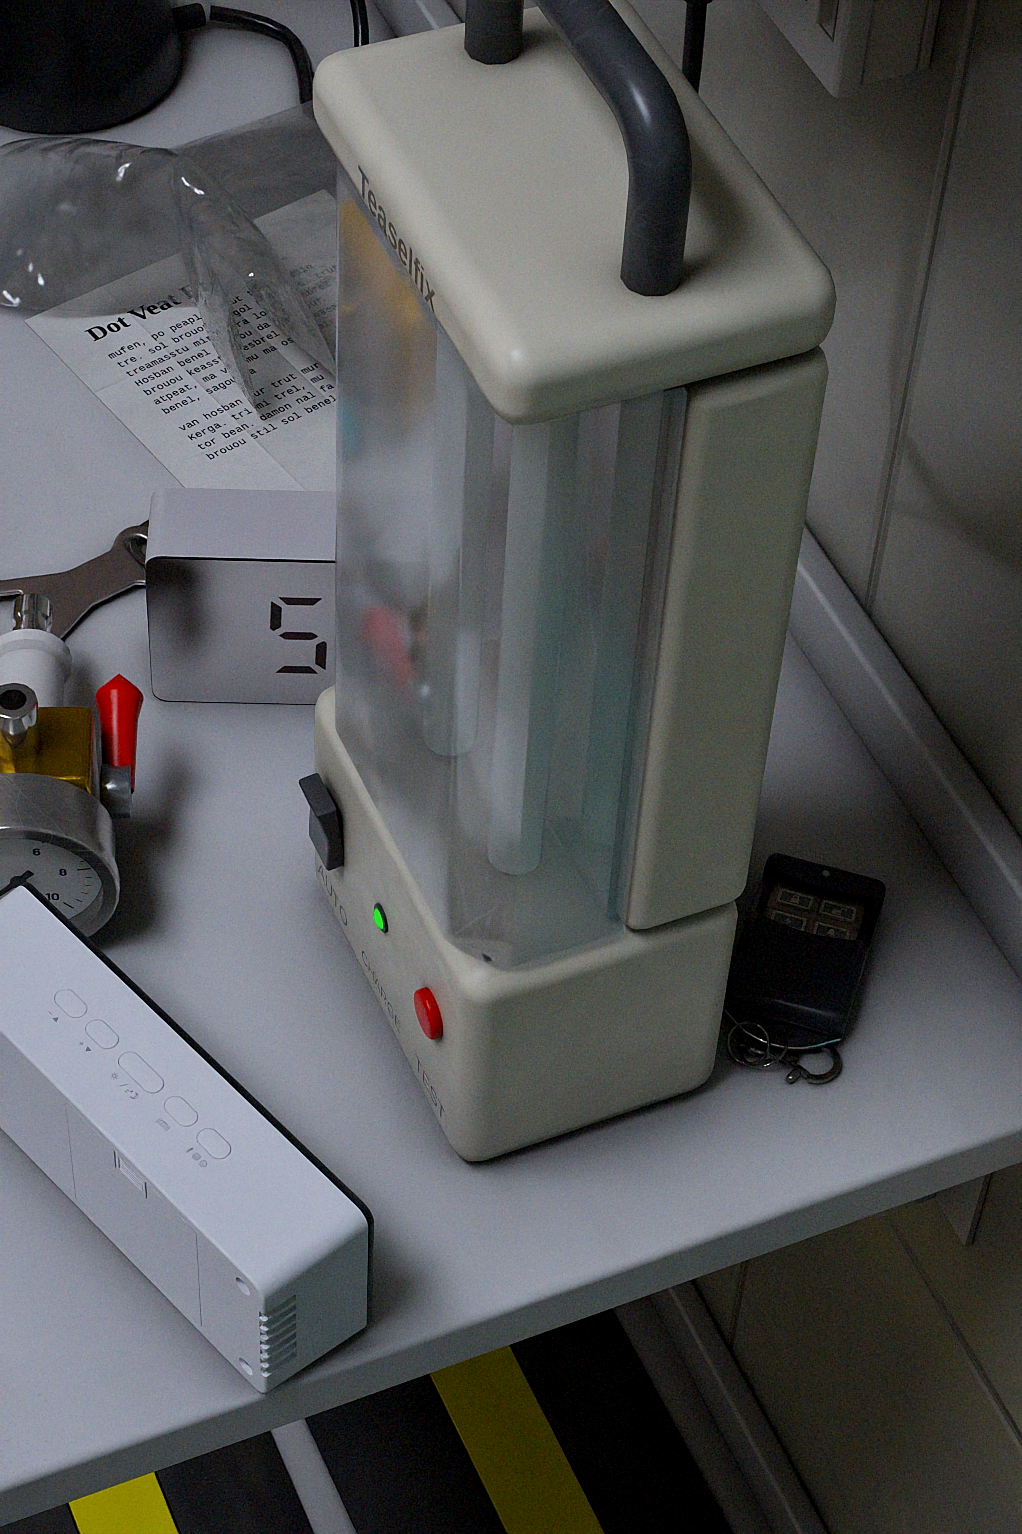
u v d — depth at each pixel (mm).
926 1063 900
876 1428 1173
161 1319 835
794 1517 1258
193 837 943
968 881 934
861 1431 1189
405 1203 862
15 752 888
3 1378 822
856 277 918
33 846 882
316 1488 1290
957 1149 883
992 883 919
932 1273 1078
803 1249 1192
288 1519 1276
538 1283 847
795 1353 1234
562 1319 859
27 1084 832
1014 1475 1061
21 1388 820
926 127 853
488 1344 852
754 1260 1249
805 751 976
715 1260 871
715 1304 1311
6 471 1041
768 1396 1280
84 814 884
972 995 917
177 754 964
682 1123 883
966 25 817
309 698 977
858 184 900
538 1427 1294
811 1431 1242
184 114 1167
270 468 1047
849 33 817
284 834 945
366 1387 842
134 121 1163
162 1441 818
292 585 939
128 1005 832
